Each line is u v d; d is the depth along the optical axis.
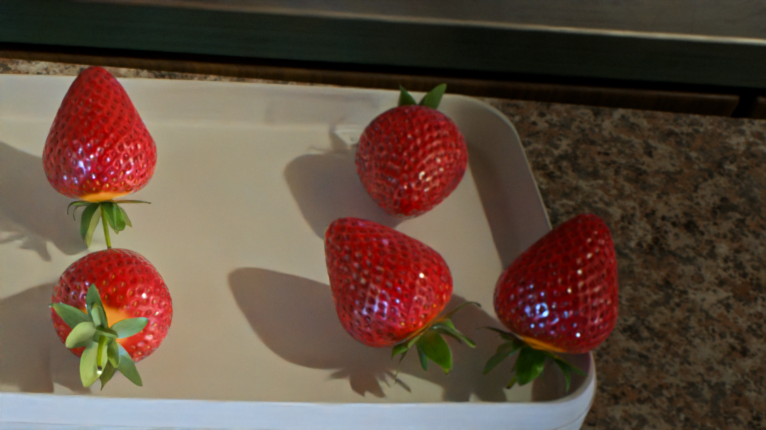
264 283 0.491
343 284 0.459
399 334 0.455
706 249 0.619
